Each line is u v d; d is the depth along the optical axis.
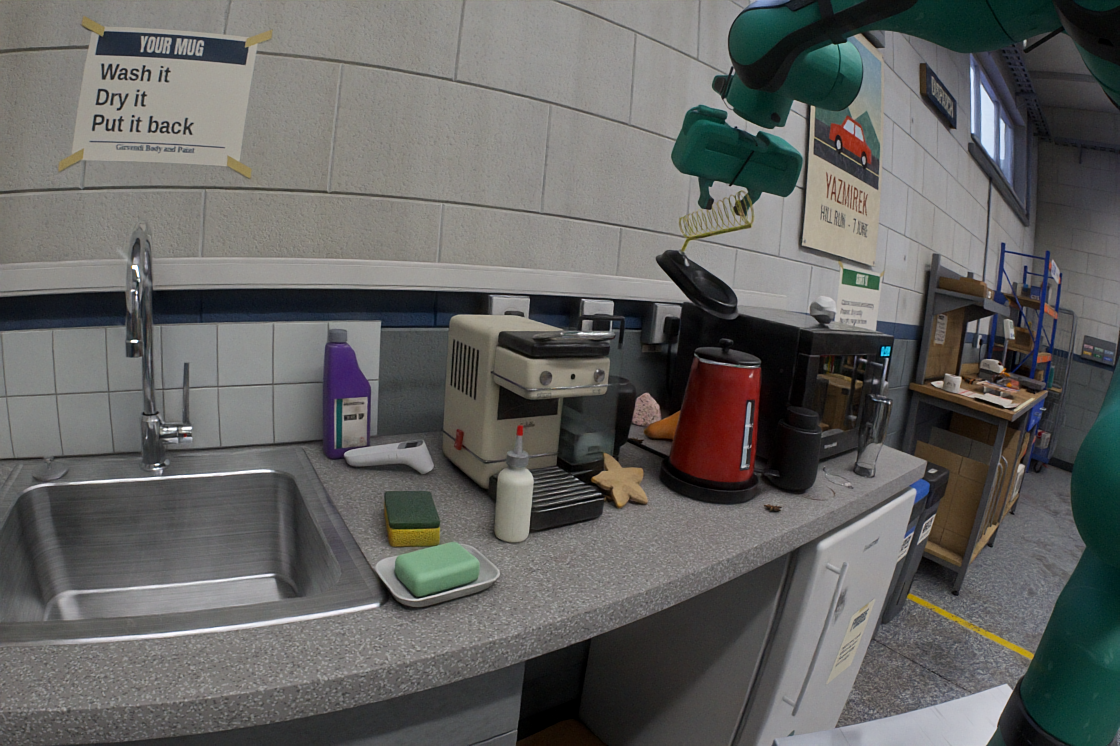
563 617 0.591
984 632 1.903
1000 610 2.051
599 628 0.625
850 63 0.537
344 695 0.464
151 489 0.753
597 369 0.805
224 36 0.764
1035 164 4.241
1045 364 4.506
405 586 0.607
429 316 1.088
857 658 1.268
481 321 0.892
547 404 0.897
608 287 1.257
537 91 1.101
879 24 0.413
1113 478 0.209
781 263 1.656
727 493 0.909
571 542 0.758
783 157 0.731
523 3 1.037
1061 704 0.255
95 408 0.772
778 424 1.001
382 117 0.951
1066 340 4.266
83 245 0.720
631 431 1.270
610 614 0.629
